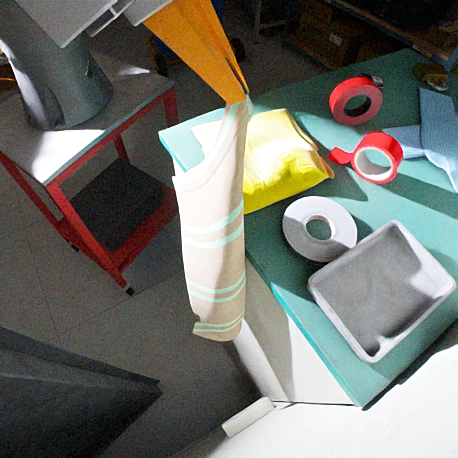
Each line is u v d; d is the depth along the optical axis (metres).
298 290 0.315
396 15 1.432
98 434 0.792
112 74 0.801
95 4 0.114
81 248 1.115
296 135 0.426
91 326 1.156
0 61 1.769
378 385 0.262
